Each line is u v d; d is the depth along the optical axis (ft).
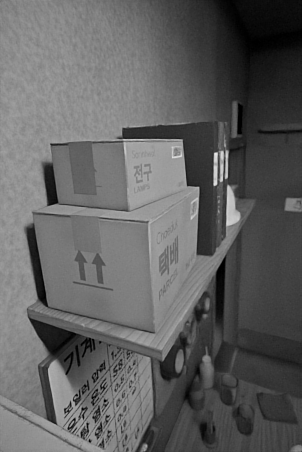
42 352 1.727
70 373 1.910
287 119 7.587
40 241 1.447
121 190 1.298
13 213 1.463
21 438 1.205
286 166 7.525
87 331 1.399
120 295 1.336
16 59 1.403
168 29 2.927
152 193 1.472
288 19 6.290
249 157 7.858
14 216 1.469
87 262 1.360
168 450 3.904
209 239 2.117
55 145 1.448
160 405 3.535
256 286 8.798
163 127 2.037
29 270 1.586
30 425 1.257
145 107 2.629
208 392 4.759
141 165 1.357
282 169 7.586
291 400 4.556
